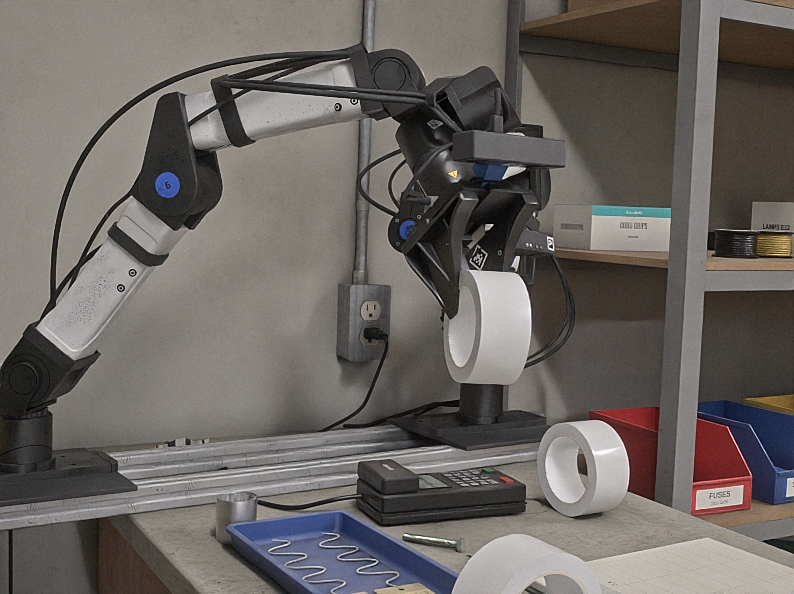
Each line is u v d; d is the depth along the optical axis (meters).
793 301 2.122
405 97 1.015
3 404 1.124
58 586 1.460
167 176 1.077
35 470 1.147
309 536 1.094
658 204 1.926
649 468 1.521
